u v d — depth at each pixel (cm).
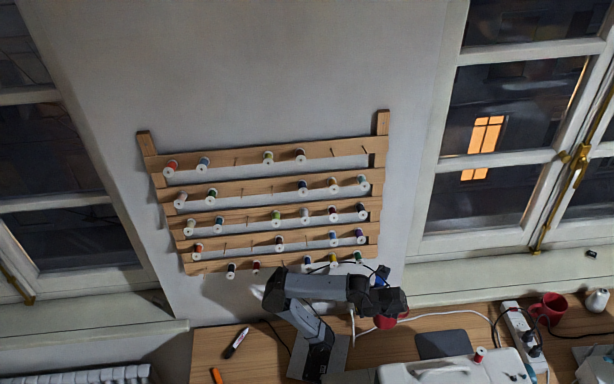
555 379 149.3
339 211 130.1
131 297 174.4
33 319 169.6
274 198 128.7
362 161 122.0
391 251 150.0
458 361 125.5
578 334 159.8
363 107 110.2
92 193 141.8
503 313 162.1
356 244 146.0
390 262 154.1
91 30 91.9
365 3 92.8
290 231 135.8
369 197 129.0
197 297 158.5
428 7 94.5
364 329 164.9
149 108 105.4
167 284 152.0
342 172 121.4
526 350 152.2
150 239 136.1
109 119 106.5
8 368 180.8
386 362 155.9
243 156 114.0
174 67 98.9
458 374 123.0
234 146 115.0
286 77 102.9
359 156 120.7
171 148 113.7
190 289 155.0
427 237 171.0
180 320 166.4
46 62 110.2
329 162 121.3
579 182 145.7
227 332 166.6
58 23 90.4
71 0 87.6
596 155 147.3
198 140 112.7
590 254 176.8
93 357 180.5
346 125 113.4
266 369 156.2
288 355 159.3
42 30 104.9
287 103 107.6
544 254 179.4
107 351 178.3
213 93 104.1
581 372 145.0
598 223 172.5
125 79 99.9
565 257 178.0
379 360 156.5
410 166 124.7
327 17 94.1
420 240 169.8
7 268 159.1
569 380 148.9
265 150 113.7
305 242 143.1
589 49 120.4
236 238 135.6
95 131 108.4
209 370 156.9
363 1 92.5
